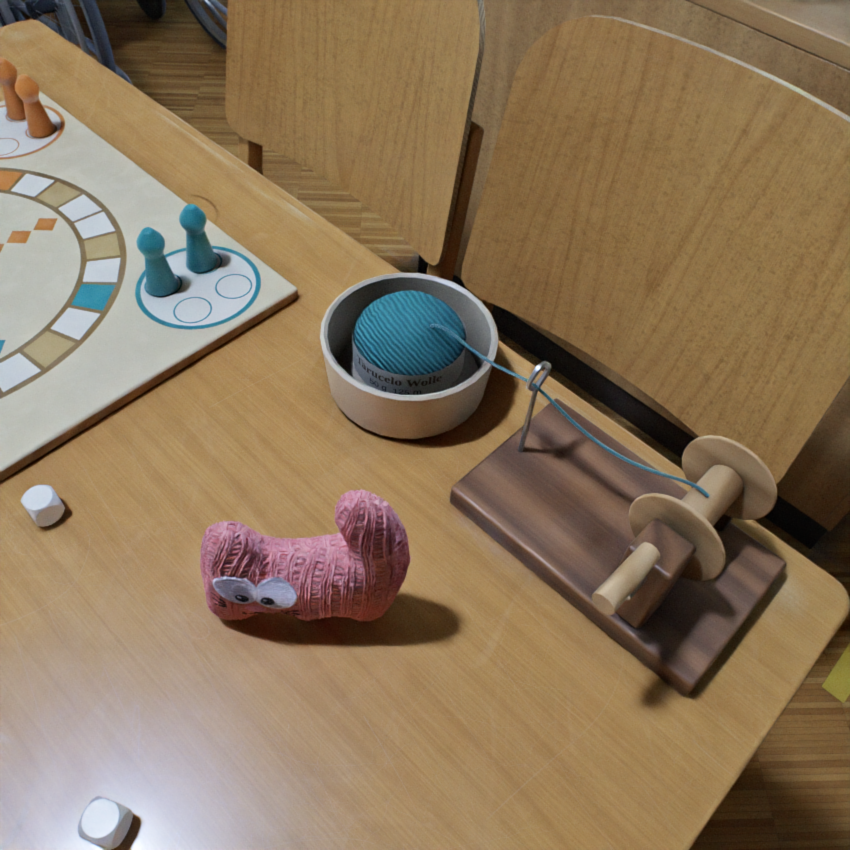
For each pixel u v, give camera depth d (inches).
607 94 30.25
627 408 61.34
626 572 15.58
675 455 60.34
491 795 17.56
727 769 18.15
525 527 20.96
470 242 37.21
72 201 28.78
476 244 37.14
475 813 17.31
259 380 24.61
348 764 17.81
